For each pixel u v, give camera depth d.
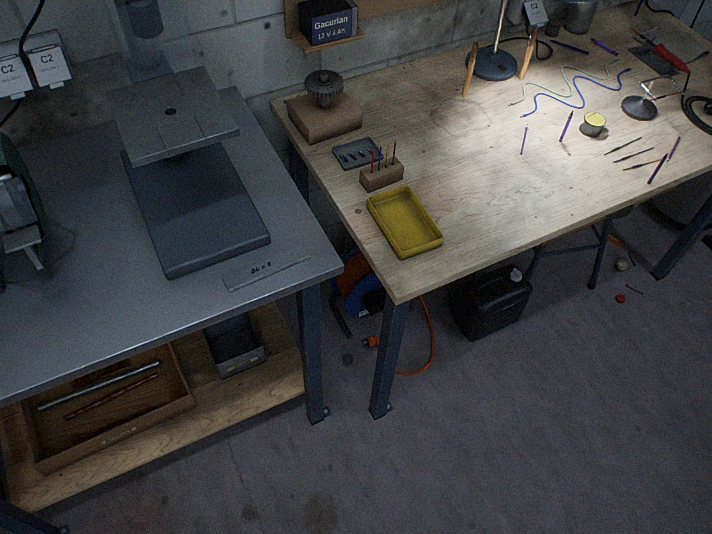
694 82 1.525
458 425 1.745
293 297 1.999
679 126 1.412
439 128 1.373
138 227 1.076
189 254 1.006
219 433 1.707
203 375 1.623
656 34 1.646
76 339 0.934
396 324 1.276
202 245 1.018
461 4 1.465
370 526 1.567
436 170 1.288
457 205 1.228
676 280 2.094
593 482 1.654
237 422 1.563
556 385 1.833
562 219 1.215
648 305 2.025
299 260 1.033
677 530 1.578
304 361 1.409
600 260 1.942
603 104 1.451
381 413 1.725
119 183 1.141
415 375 1.839
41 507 1.405
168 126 0.876
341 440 1.707
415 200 1.205
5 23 1.001
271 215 1.104
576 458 1.694
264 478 1.634
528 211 1.225
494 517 1.590
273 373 1.634
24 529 1.357
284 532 1.551
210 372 1.629
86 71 1.142
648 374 1.865
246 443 1.692
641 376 1.860
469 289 1.778
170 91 0.926
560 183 1.278
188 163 1.138
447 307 1.994
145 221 1.049
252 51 1.288
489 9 1.523
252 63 1.312
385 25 1.406
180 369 1.546
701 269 2.128
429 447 1.703
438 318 1.967
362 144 1.326
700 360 1.900
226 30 1.219
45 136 1.206
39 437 1.491
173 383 1.595
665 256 2.012
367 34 1.401
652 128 1.403
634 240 2.201
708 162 1.338
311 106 1.329
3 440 1.491
